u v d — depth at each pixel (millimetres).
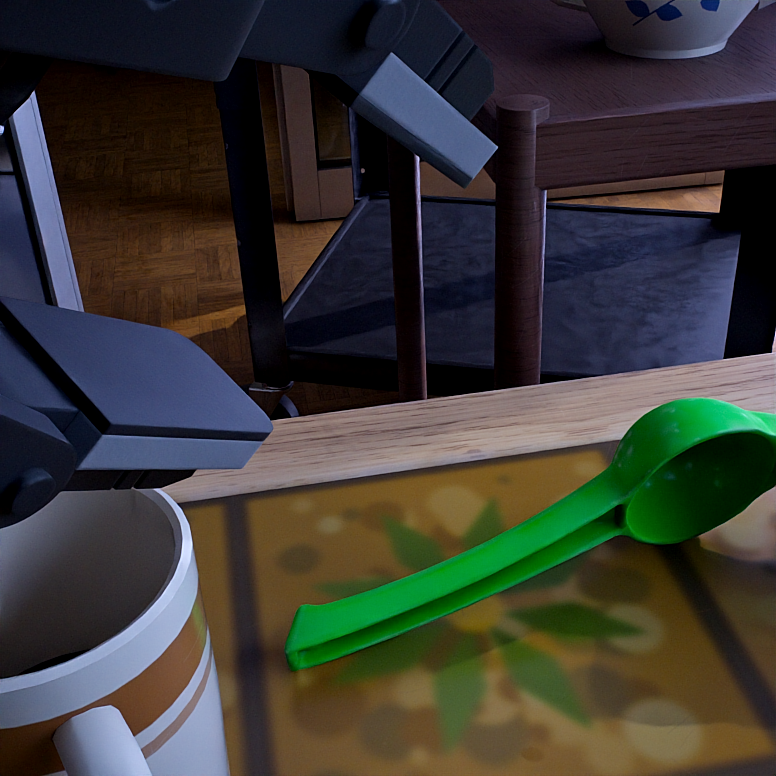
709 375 497
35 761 238
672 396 484
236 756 328
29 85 76
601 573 389
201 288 2065
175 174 2585
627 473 370
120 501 289
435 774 319
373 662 358
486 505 425
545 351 1431
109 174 2604
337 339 1481
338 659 359
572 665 353
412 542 408
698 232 1729
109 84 3248
